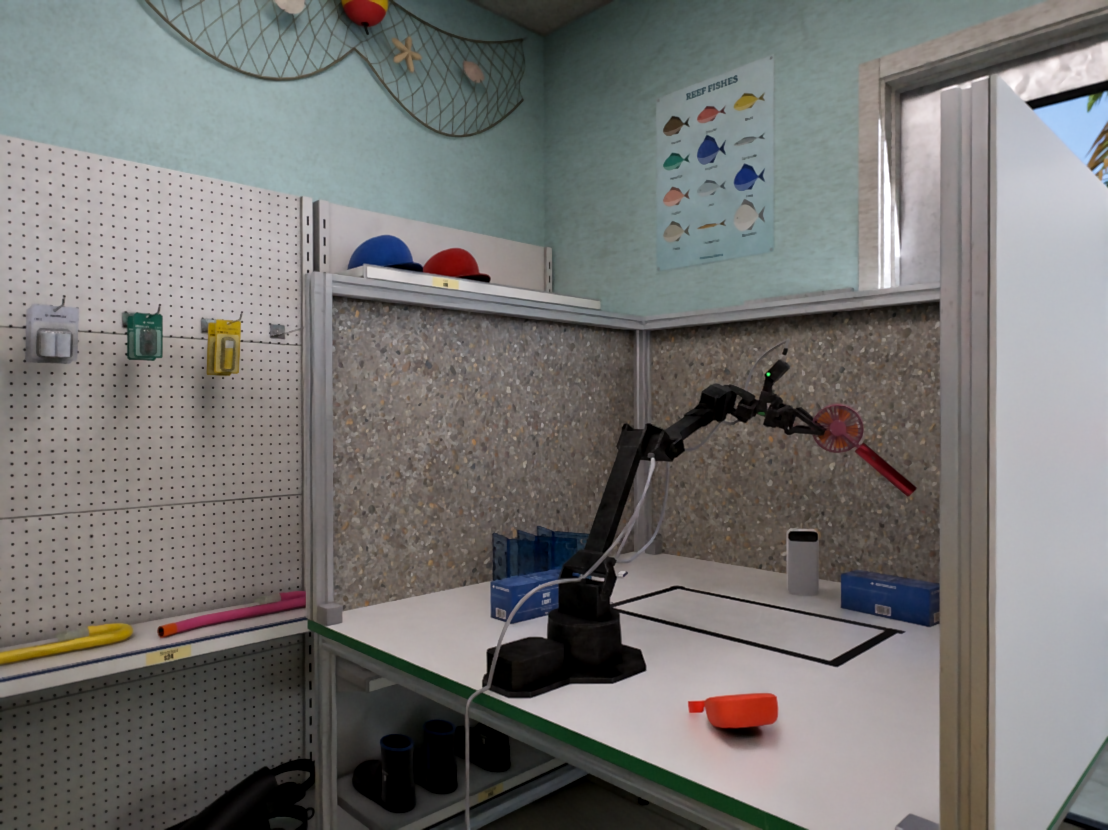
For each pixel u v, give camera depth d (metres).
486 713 1.168
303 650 2.099
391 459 1.700
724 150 2.243
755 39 2.167
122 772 1.785
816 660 1.289
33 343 1.562
